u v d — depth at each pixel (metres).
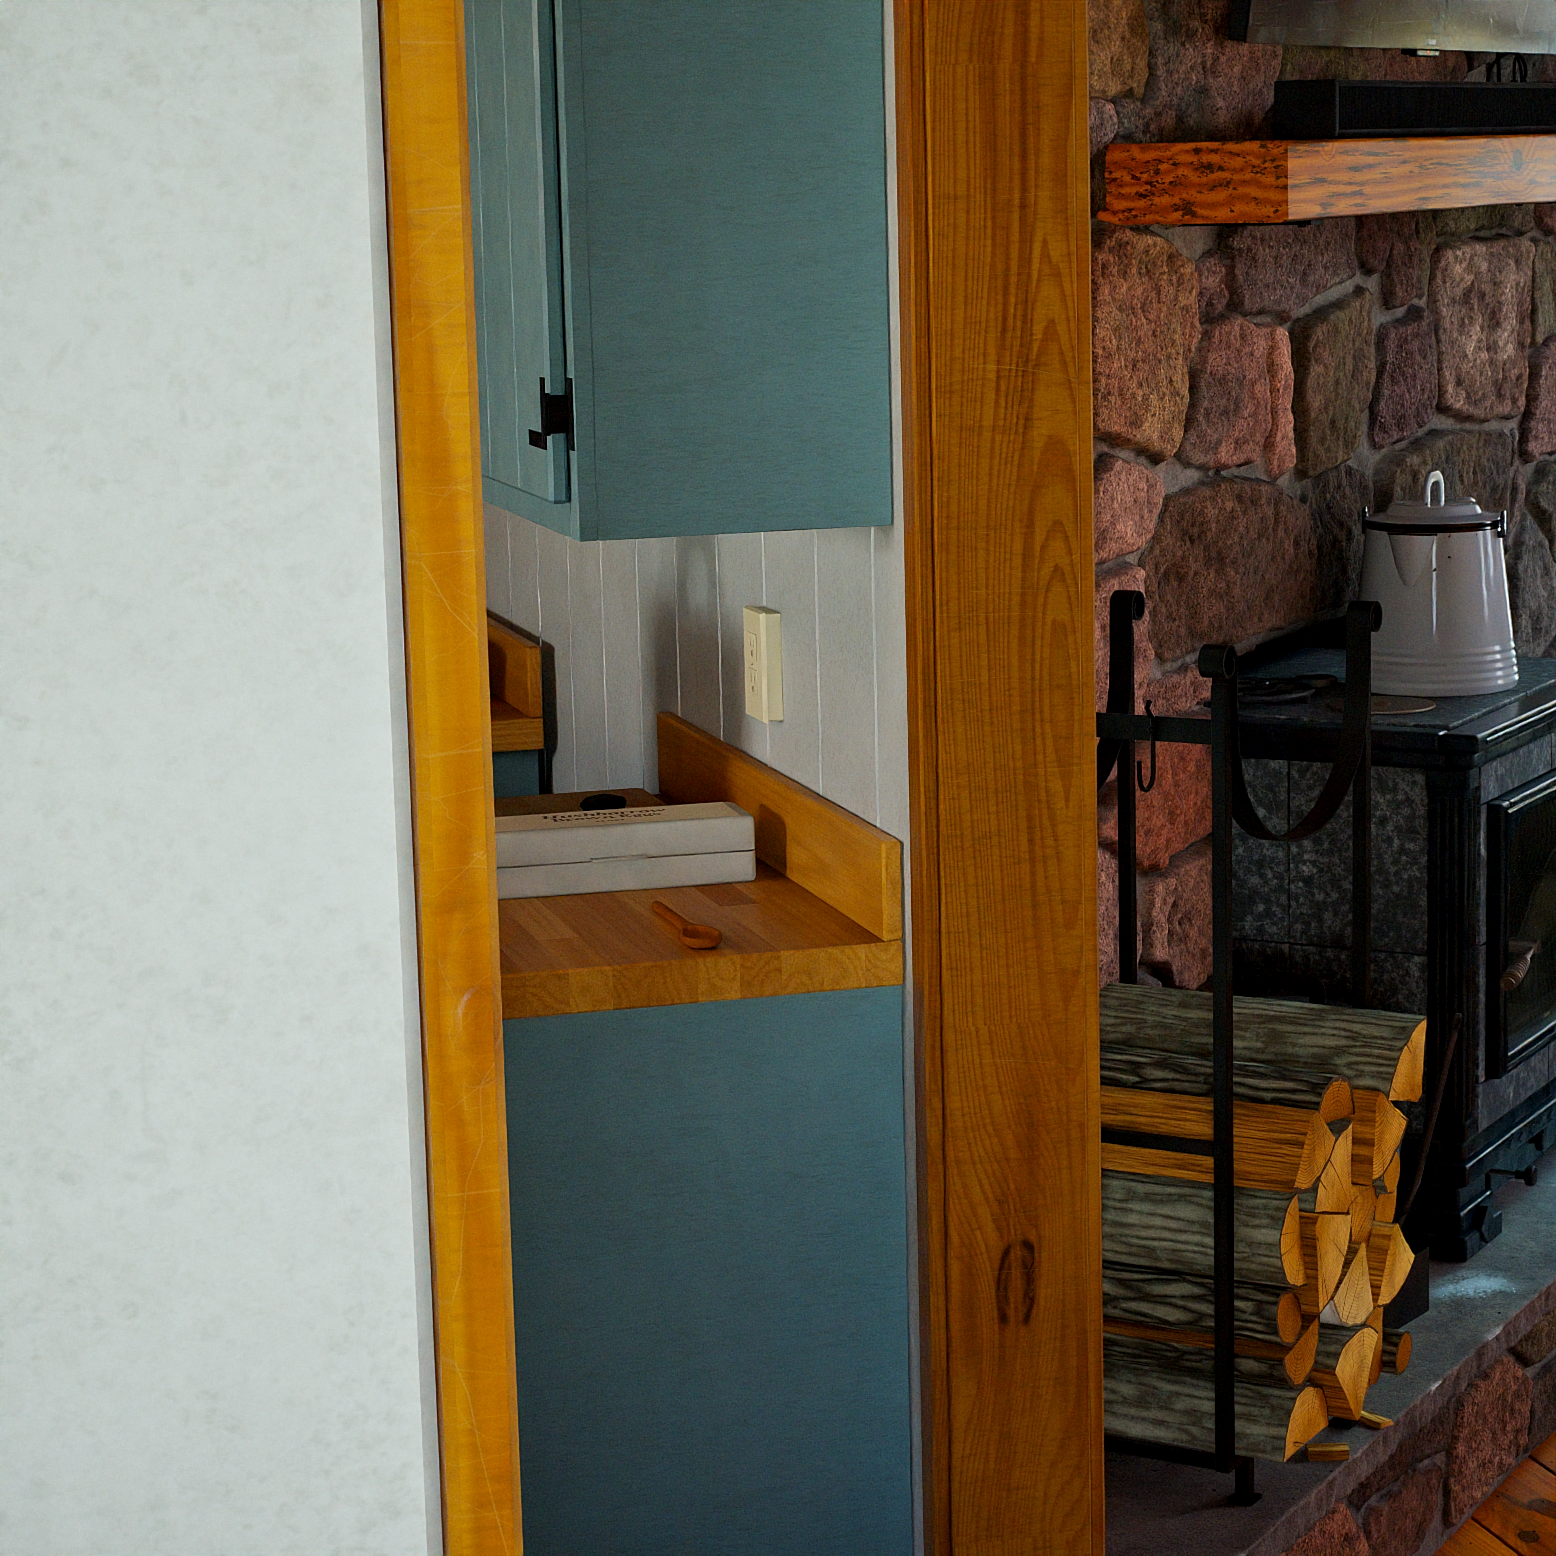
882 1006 3.632
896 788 3.613
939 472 3.426
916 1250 3.655
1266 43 4.453
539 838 3.864
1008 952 3.518
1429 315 5.355
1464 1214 4.795
